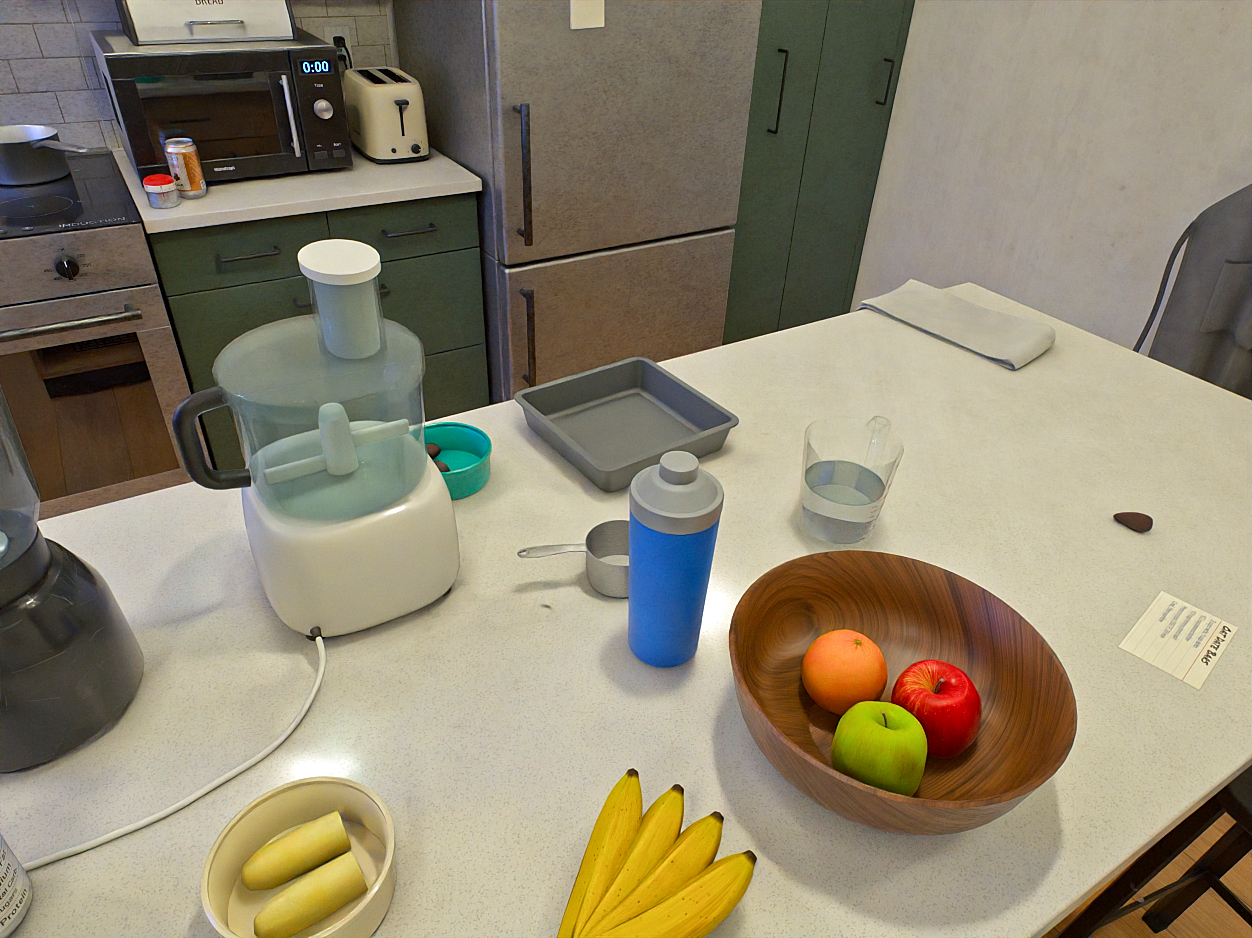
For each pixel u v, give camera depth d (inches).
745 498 41.73
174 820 26.51
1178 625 35.40
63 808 26.73
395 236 83.29
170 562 36.34
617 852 24.45
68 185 77.66
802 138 106.34
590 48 80.47
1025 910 25.14
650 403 48.91
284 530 30.22
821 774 24.22
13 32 79.75
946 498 42.36
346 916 22.30
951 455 45.69
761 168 105.31
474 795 27.59
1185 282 83.97
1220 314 82.35
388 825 24.46
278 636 33.03
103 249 70.50
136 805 26.89
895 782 26.11
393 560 31.80
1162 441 47.71
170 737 29.03
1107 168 90.90
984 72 99.84
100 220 70.33
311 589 30.88
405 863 25.61
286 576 30.73
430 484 32.74
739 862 23.70
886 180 116.23
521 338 93.08
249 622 33.59
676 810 25.15
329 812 26.32
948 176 107.75
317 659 32.13
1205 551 39.62
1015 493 42.95
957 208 107.90
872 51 105.21
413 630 33.55
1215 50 79.78
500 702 30.75
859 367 53.92
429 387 96.00
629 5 80.36
